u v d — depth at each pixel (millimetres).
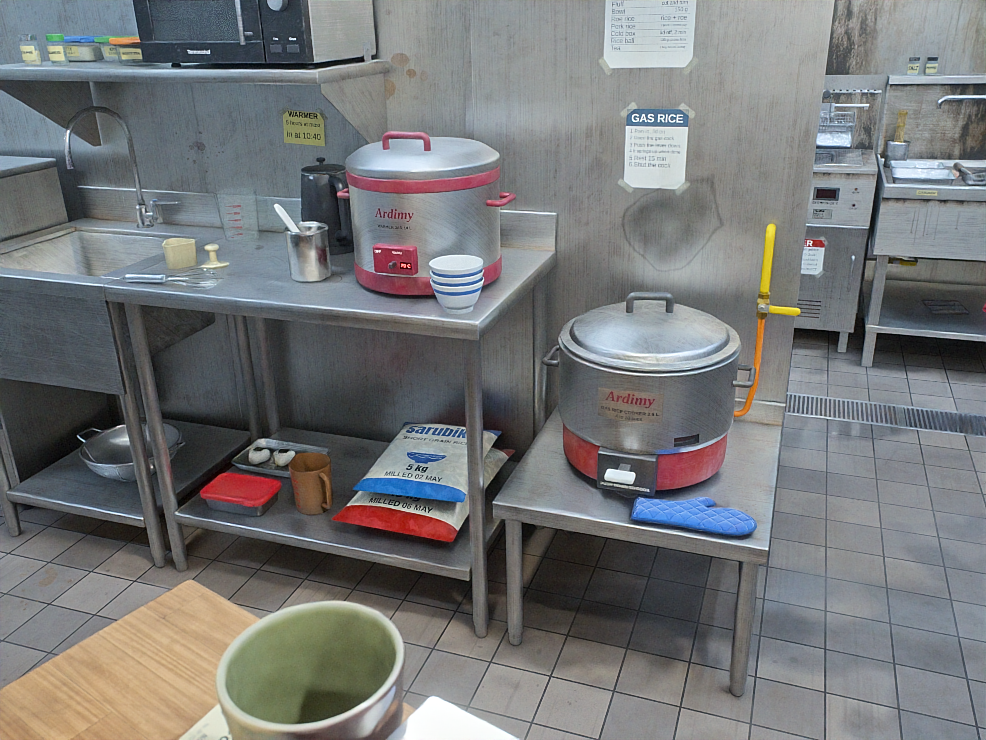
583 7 2100
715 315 2268
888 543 2525
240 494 2371
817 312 3804
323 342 2724
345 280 2129
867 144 3951
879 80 3936
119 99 2647
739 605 1896
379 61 2262
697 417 1896
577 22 2117
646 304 2054
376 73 2252
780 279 2178
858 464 2947
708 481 2045
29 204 2658
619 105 2155
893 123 3963
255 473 2582
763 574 2401
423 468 2271
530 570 2441
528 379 2525
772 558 2468
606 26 2096
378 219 1931
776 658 2099
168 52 2119
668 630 2198
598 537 2583
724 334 1953
